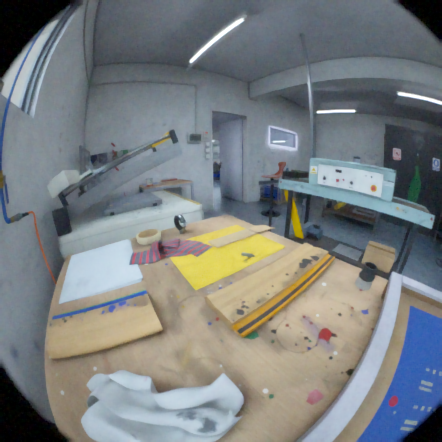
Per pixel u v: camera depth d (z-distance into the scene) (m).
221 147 4.573
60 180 0.519
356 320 0.239
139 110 2.226
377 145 3.927
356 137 4.442
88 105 1.607
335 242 1.779
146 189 2.208
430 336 0.101
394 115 2.994
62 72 0.423
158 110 2.434
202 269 0.427
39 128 0.415
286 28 1.193
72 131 1.145
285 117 4.425
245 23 1.177
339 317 0.257
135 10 0.521
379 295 0.283
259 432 0.088
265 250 0.518
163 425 0.077
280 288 0.321
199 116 2.949
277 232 2.631
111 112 1.931
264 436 0.081
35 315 0.262
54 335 0.133
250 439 0.078
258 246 0.543
